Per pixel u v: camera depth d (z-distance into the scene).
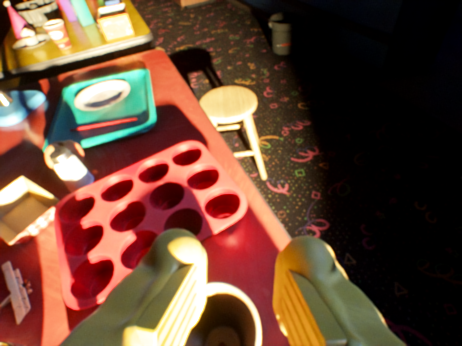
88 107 0.866
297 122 1.882
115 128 0.788
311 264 0.085
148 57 1.133
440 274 1.097
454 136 1.634
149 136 0.750
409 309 1.022
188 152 0.642
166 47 3.082
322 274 0.083
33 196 0.626
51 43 1.384
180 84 0.941
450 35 2.573
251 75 2.420
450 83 2.023
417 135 1.672
